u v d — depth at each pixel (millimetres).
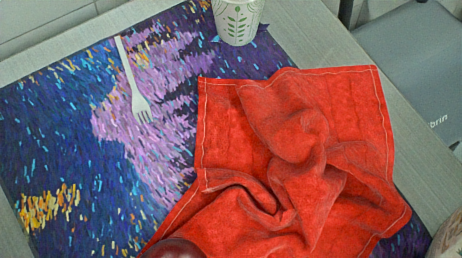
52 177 755
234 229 711
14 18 890
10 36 914
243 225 716
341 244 715
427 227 731
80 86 814
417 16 1231
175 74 823
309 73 818
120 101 804
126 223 729
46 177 755
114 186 751
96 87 813
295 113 735
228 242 706
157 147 775
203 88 802
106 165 763
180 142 778
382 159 760
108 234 723
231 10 762
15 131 783
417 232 727
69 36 851
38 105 801
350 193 740
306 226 677
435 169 764
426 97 1213
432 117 1256
